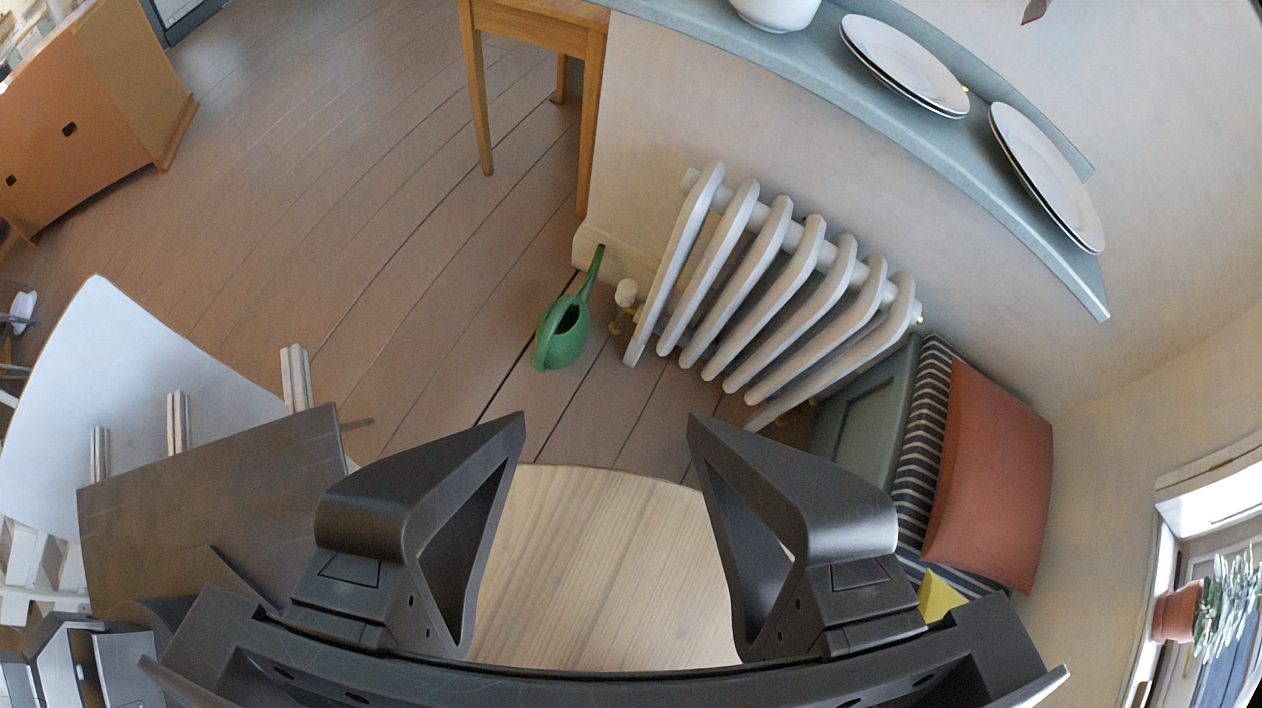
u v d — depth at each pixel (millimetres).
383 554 67
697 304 810
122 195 1280
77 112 802
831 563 65
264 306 1140
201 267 1171
